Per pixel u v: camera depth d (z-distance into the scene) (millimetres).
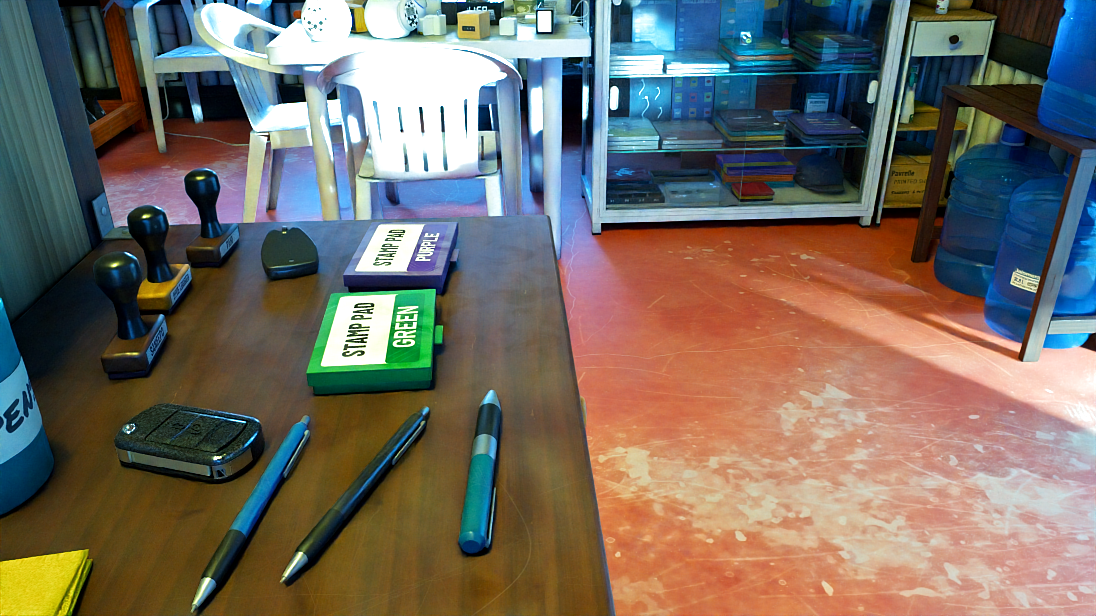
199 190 665
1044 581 1510
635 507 1699
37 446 427
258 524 407
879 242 2915
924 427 1935
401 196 3391
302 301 623
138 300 596
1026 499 1709
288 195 3416
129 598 366
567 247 2903
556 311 605
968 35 2760
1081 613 1444
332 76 2154
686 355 2238
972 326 2366
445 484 433
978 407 2005
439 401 502
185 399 507
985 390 2071
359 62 2069
